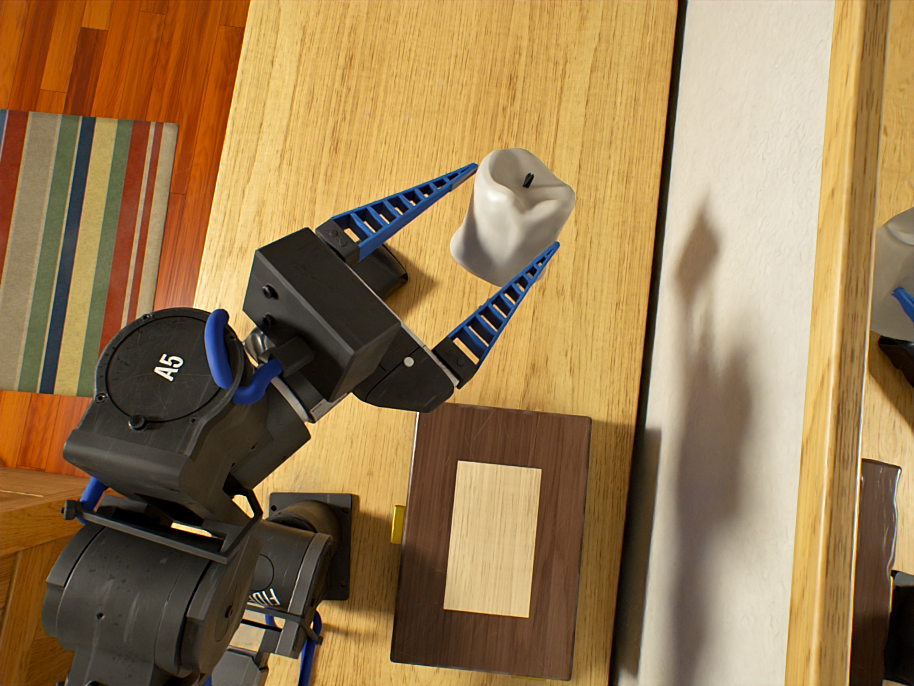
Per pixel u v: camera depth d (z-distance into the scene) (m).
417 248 0.615
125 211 1.486
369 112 0.631
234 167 0.625
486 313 0.382
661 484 0.532
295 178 0.624
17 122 1.513
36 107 1.521
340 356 0.261
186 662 0.257
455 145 0.626
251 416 0.268
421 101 0.632
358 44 0.639
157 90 1.524
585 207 0.618
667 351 0.566
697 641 0.415
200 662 0.257
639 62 0.635
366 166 0.625
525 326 0.605
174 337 0.250
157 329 0.251
